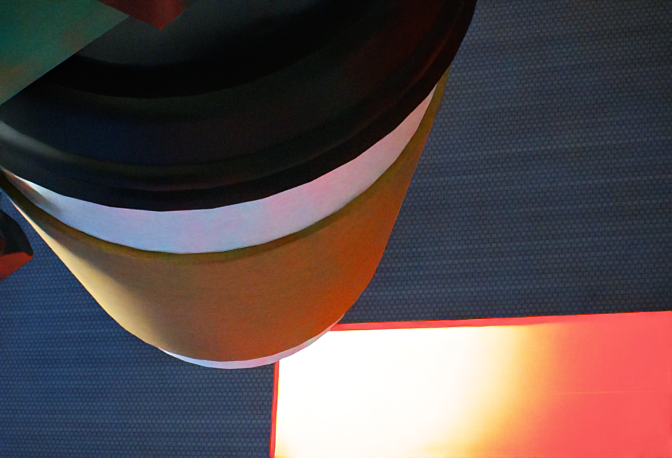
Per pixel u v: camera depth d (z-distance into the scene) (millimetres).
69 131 149
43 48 121
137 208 155
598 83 1366
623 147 1341
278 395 408
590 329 374
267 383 1441
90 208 163
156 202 154
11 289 1603
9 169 156
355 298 229
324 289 204
